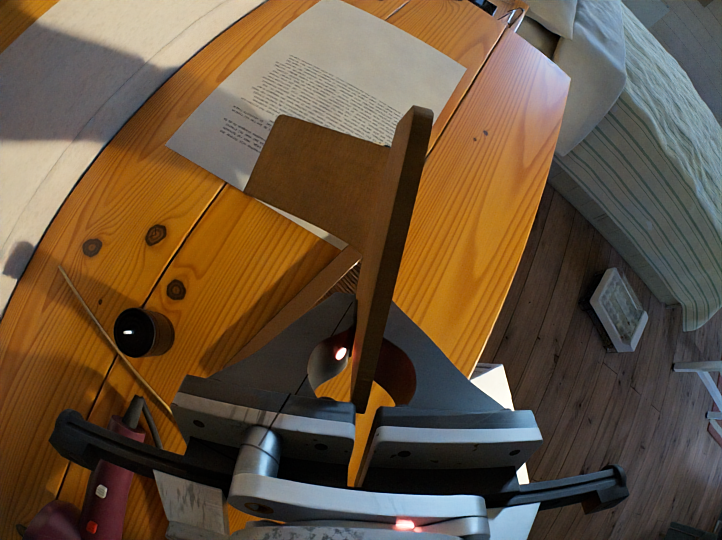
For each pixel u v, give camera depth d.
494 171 0.354
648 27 1.753
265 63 0.312
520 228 0.349
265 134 0.298
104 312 0.237
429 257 0.315
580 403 1.228
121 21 0.176
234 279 0.271
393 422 0.074
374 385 0.283
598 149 0.989
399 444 0.070
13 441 0.183
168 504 0.061
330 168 0.260
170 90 0.282
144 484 0.218
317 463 0.075
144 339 0.200
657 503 1.300
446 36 0.385
